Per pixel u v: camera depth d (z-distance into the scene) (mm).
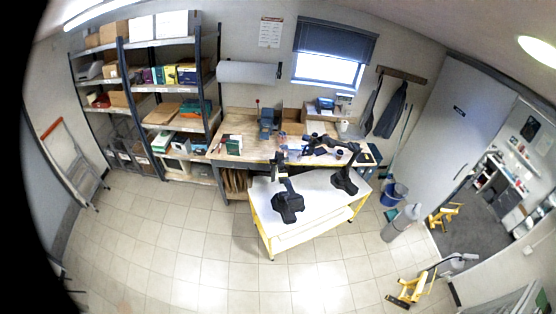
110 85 1239
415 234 1964
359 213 2162
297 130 1793
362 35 1646
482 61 1296
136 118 1217
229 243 1477
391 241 1845
